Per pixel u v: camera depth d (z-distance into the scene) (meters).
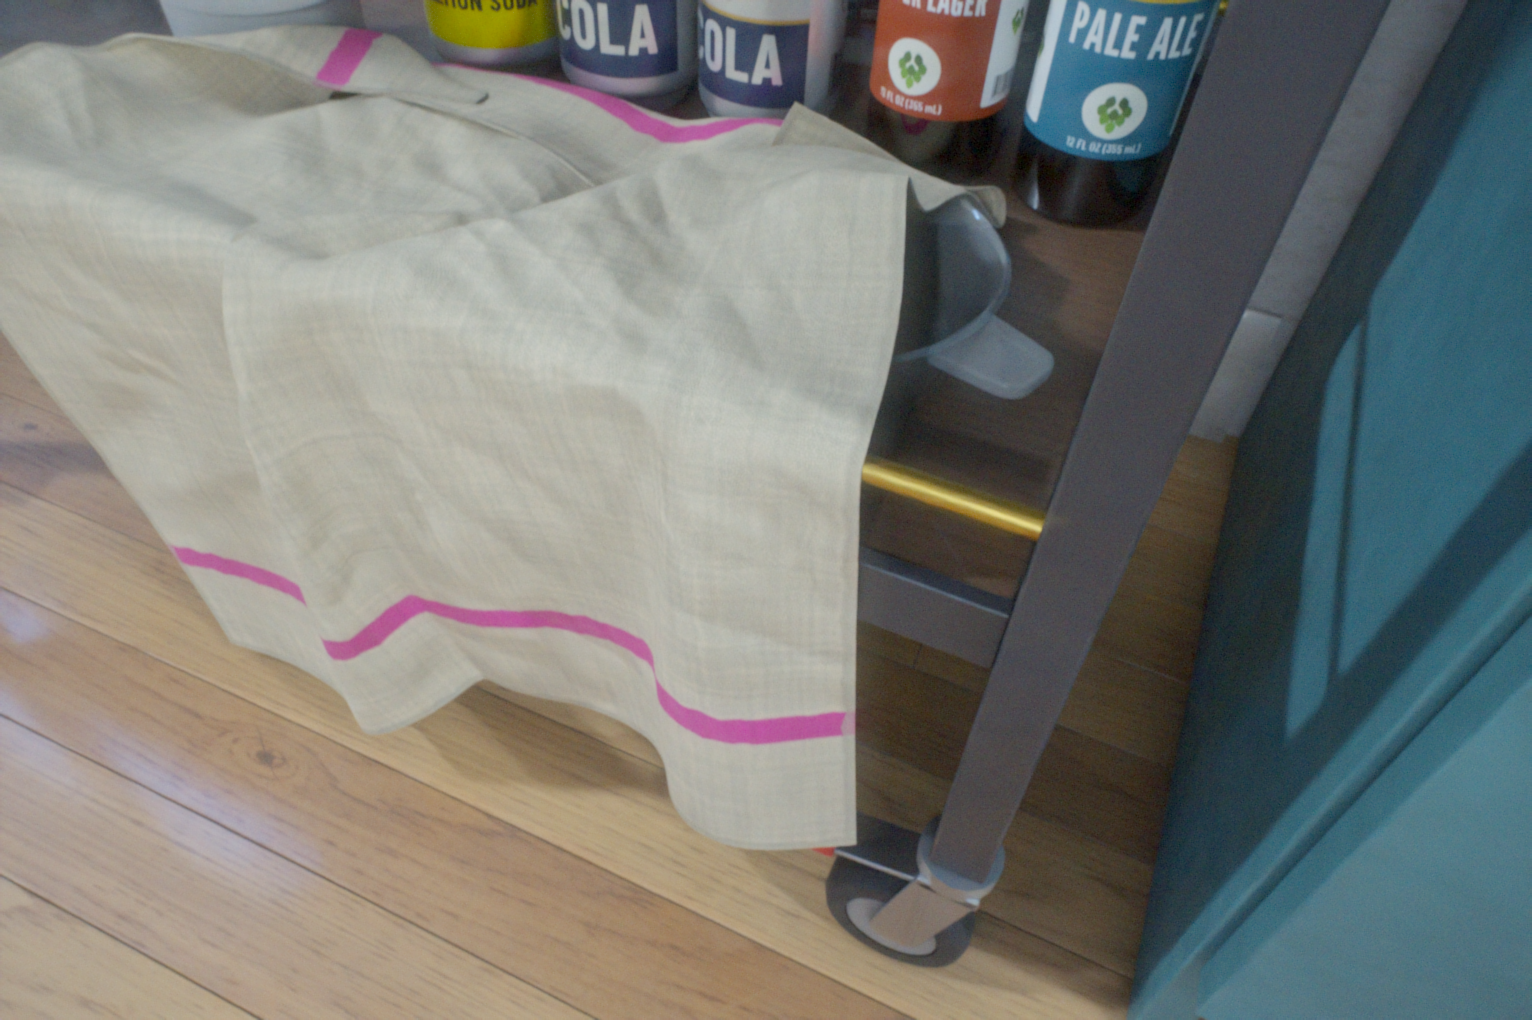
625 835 0.491
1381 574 0.319
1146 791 0.520
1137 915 0.476
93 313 0.384
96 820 0.487
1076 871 0.489
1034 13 0.492
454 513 0.369
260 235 0.332
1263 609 0.456
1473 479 0.275
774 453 0.283
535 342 0.303
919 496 0.274
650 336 0.308
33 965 0.442
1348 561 0.358
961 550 0.310
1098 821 0.508
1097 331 0.390
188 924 0.456
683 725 0.362
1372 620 0.313
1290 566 0.436
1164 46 0.386
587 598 0.388
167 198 0.355
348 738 0.521
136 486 0.470
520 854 0.483
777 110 0.461
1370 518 0.351
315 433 0.361
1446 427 0.310
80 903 0.460
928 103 0.431
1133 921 0.474
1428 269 0.394
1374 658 0.299
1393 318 0.418
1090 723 0.547
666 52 0.473
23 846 0.477
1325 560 0.387
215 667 0.547
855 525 0.288
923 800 0.511
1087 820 0.508
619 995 0.442
